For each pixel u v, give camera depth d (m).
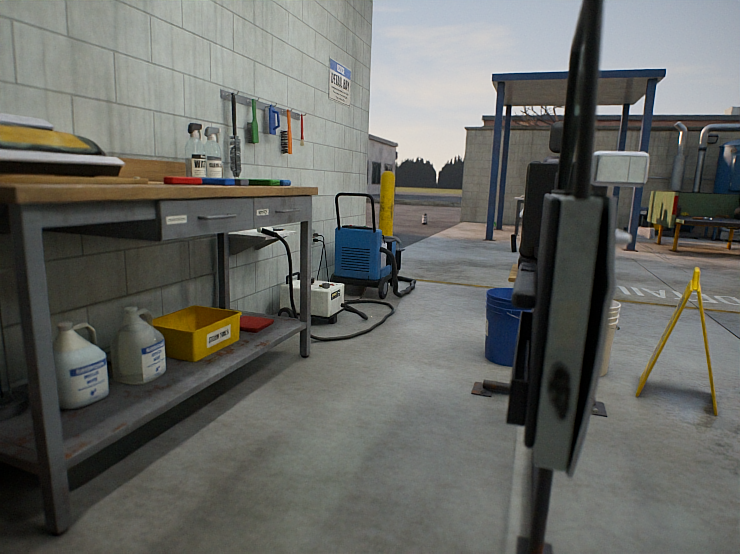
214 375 1.754
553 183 2.909
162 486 1.411
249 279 2.953
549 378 1.017
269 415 1.871
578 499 1.419
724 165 9.736
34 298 1.074
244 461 1.557
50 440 1.143
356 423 1.835
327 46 3.659
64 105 1.694
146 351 1.628
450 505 1.377
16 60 1.518
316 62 3.513
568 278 0.970
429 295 4.017
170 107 2.186
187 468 1.506
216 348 1.991
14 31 1.502
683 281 5.085
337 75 3.872
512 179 11.939
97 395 1.496
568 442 1.026
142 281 2.130
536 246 3.103
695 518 1.342
